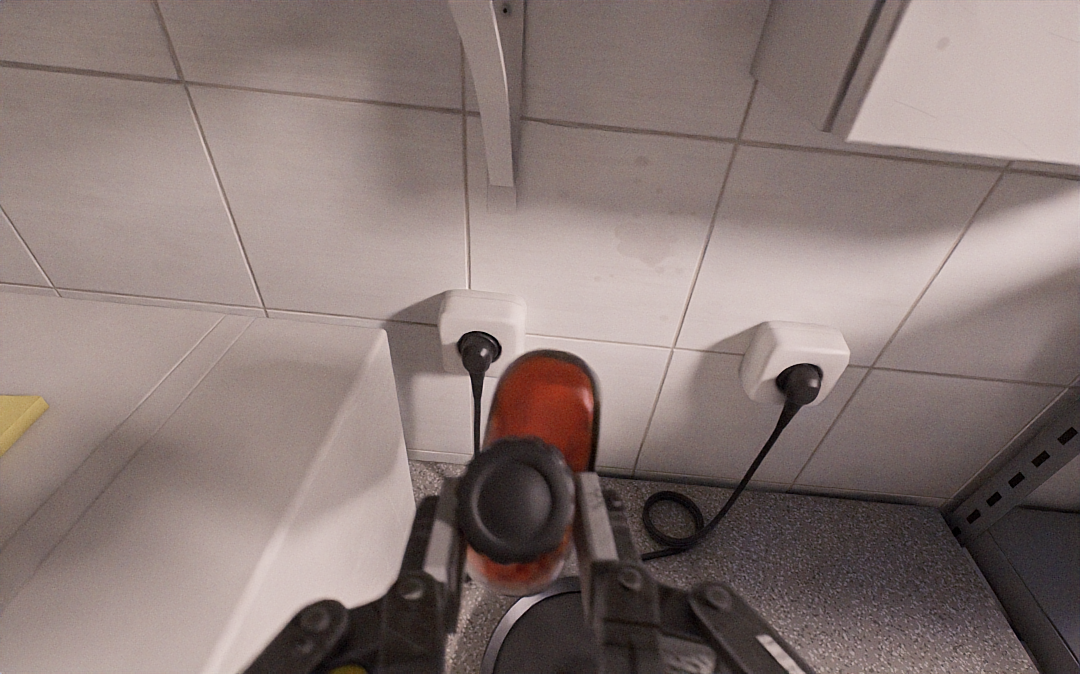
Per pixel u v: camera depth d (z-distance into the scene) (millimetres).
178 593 217
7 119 375
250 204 410
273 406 303
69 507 243
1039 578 531
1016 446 555
